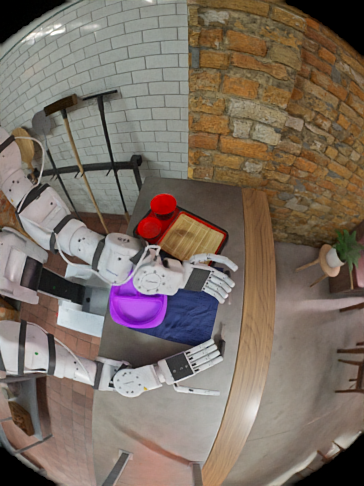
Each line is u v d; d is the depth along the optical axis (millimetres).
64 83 475
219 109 437
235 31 157
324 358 1030
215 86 360
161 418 352
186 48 362
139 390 307
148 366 355
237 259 580
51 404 894
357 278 939
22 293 404
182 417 353
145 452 266
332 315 1224
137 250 364
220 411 355
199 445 284
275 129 446
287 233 1483
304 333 1204
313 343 1138
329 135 526
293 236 1473
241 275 555
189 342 471
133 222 658
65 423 797
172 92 593
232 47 214
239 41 187
